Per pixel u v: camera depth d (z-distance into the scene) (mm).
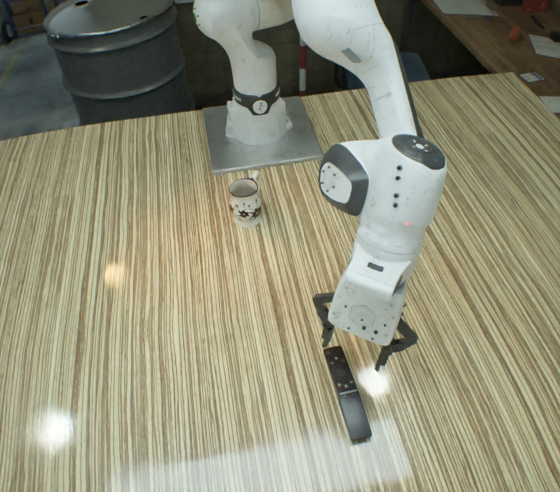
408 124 644
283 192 1090
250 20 953
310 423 727
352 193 567
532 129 1238
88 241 998
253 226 1017
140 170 1155
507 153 1168
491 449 689
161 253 970
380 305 622
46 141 1250
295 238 990
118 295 900
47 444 707
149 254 969
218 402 753
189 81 2784
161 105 2203
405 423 723
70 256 970
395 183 521
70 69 2001
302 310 866
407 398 750
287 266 938
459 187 1086
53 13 2045
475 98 1343
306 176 1126
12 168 1177
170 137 1246
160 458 695
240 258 955
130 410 747
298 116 1276
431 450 694
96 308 881
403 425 721
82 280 927
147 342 830
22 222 1042
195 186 1110
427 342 817
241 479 674
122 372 792
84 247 986
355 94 1369
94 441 713
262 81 1071
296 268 934
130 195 1093
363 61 624
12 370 795
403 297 615
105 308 881
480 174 1115
